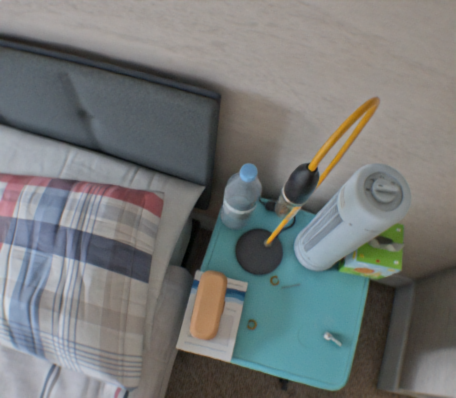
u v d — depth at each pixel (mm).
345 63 616
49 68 750
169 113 772
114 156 1065
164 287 982
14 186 876
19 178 899
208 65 731
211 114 736
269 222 996
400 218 599
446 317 1192
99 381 884
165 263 959
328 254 813
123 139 944
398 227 879
